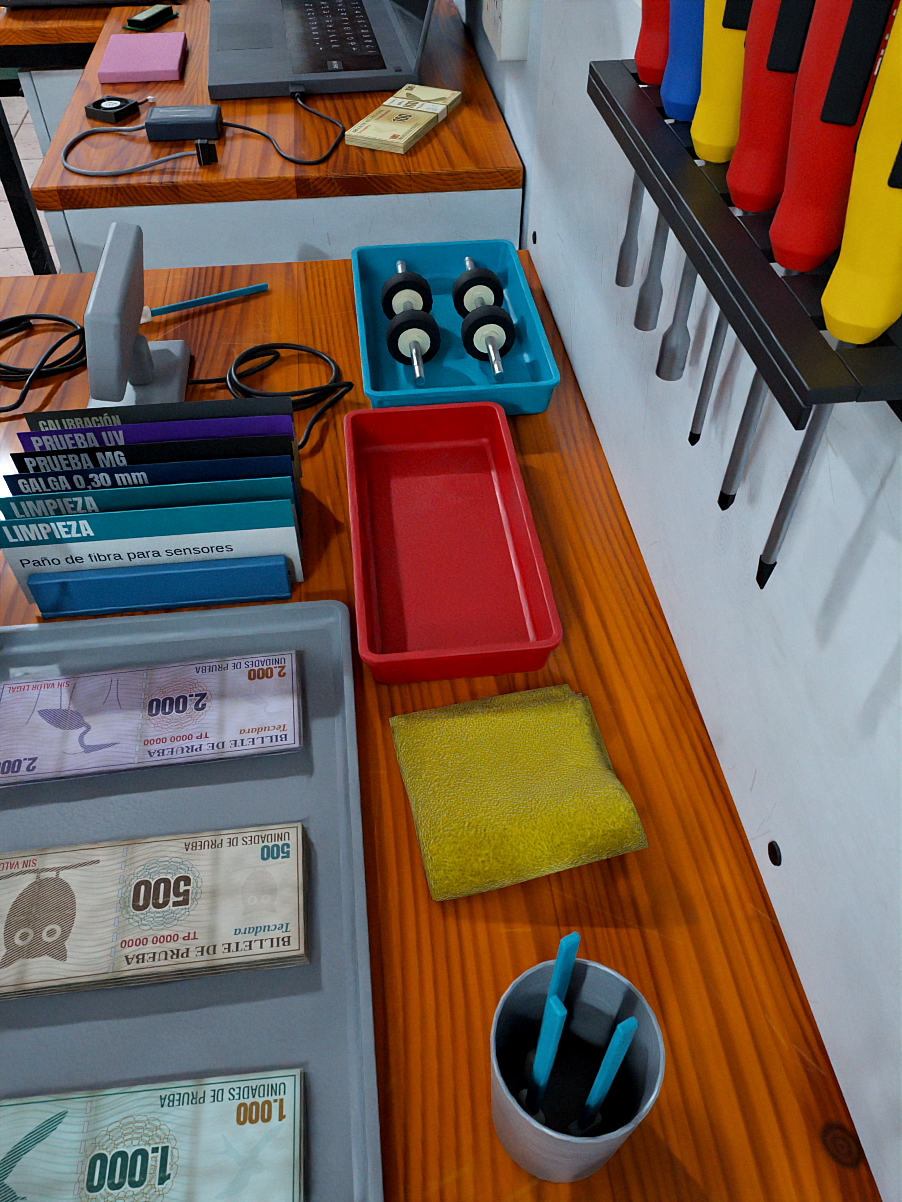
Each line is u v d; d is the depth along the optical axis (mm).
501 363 652
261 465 512
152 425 529
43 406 657
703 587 455
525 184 905
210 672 480
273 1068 357
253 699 468
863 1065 333
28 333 724
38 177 864
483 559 549
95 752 447
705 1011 374
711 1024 370
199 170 876
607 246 571
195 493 497
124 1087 346
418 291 704
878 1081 324
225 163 887
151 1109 341
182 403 543
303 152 906
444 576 540
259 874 403
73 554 495
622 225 537
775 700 382
